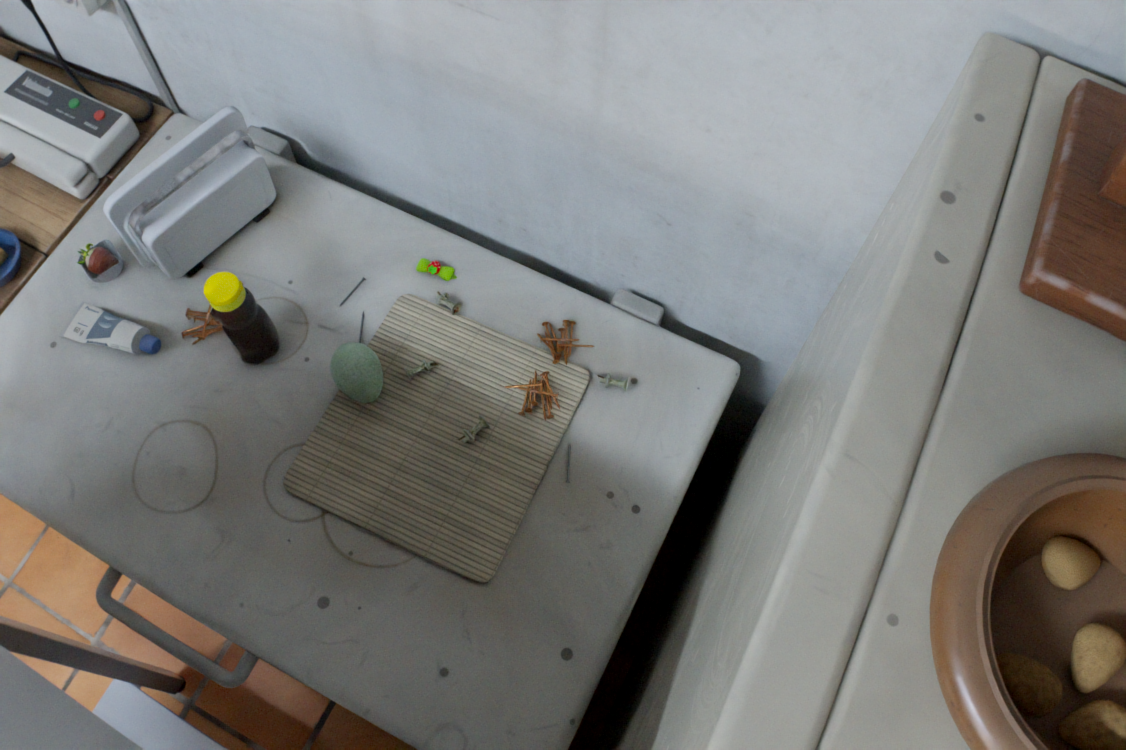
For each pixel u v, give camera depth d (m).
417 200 1.214
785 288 0.982
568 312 1.100
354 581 0.946
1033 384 0.442
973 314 0.460
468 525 0.972
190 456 1.003
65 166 1.165
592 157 0.947
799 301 0.990
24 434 1.008
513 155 1.014
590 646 0.923
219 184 1.030
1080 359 0.449
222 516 0.973
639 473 1.009
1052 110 0.526
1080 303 0.445
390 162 1.162
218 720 1.675
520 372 1.056
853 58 0.682
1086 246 0.452
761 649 0.382
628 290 1.148
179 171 1.021
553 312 1.100
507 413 1.032
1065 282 0.442
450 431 1.020
